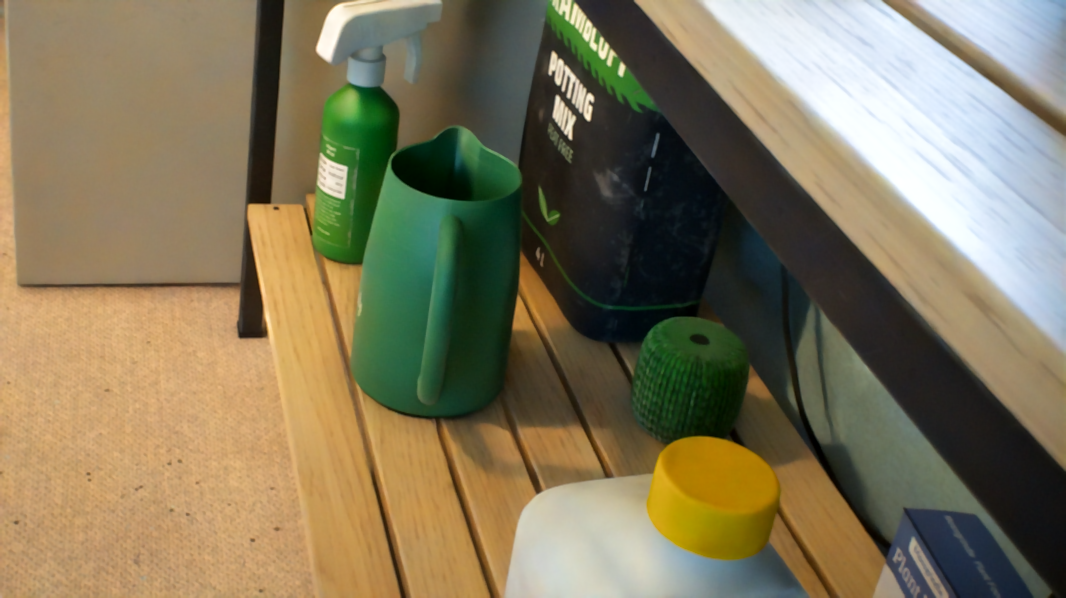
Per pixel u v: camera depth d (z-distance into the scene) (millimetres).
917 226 221
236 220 1297
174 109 1228
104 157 1237
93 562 998
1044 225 224
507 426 961
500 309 934
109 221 1270
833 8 307
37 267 1279
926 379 222
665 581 529
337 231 1107
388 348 938
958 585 690
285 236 1150
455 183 993
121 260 1293
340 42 1030
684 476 529
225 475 1095
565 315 1083
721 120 293
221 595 984
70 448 1101
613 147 991
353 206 1094
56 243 1270
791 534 914
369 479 894
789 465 964
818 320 1062
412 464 912
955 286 212
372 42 1046
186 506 1059
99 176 1246
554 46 1080
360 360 965
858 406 1008
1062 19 317
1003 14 316
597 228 1024
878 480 985
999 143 251
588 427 978
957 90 272
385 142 1076
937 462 918
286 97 1245
